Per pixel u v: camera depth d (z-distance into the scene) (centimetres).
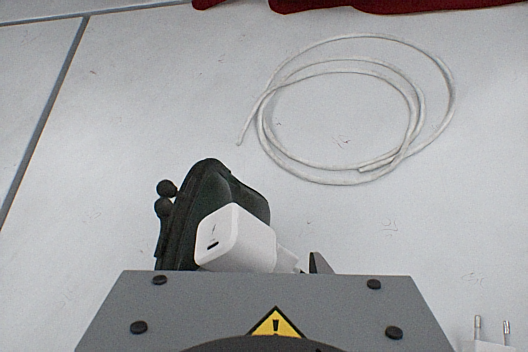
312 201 40.3
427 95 45.2
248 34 55.4
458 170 39.7
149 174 45.2
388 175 40.6
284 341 12.2
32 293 39.6
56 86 56.5
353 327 16.5
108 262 40.1
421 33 50.5
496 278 33.9
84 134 50.0
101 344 15.4
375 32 51.9
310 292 18.7
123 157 47.1
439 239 36.4
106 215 43.1
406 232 37.2
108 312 17.1
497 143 40.7
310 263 26.1
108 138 49.0
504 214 36.7
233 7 59.1
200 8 59.6
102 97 53.1
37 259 41.5
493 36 48.4
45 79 56.8
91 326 16.3
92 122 50.9
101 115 51.3
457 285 34.0
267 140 45.2
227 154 45.0
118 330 16.1
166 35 58.0
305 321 16.8
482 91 44.4
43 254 41.7
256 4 58.7
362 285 19.3
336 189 40.6
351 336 16.0
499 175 38.8
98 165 47.0
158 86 52.6
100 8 64.2
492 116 42.4
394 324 16.7
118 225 42.2
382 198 39.3
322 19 54.8
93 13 64.6
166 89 52.1
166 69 54.1
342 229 38.3
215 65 53.1
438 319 32.9
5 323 38.3
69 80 55.9
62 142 49.8
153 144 47.4
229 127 47.1
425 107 44.4
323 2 55.9
